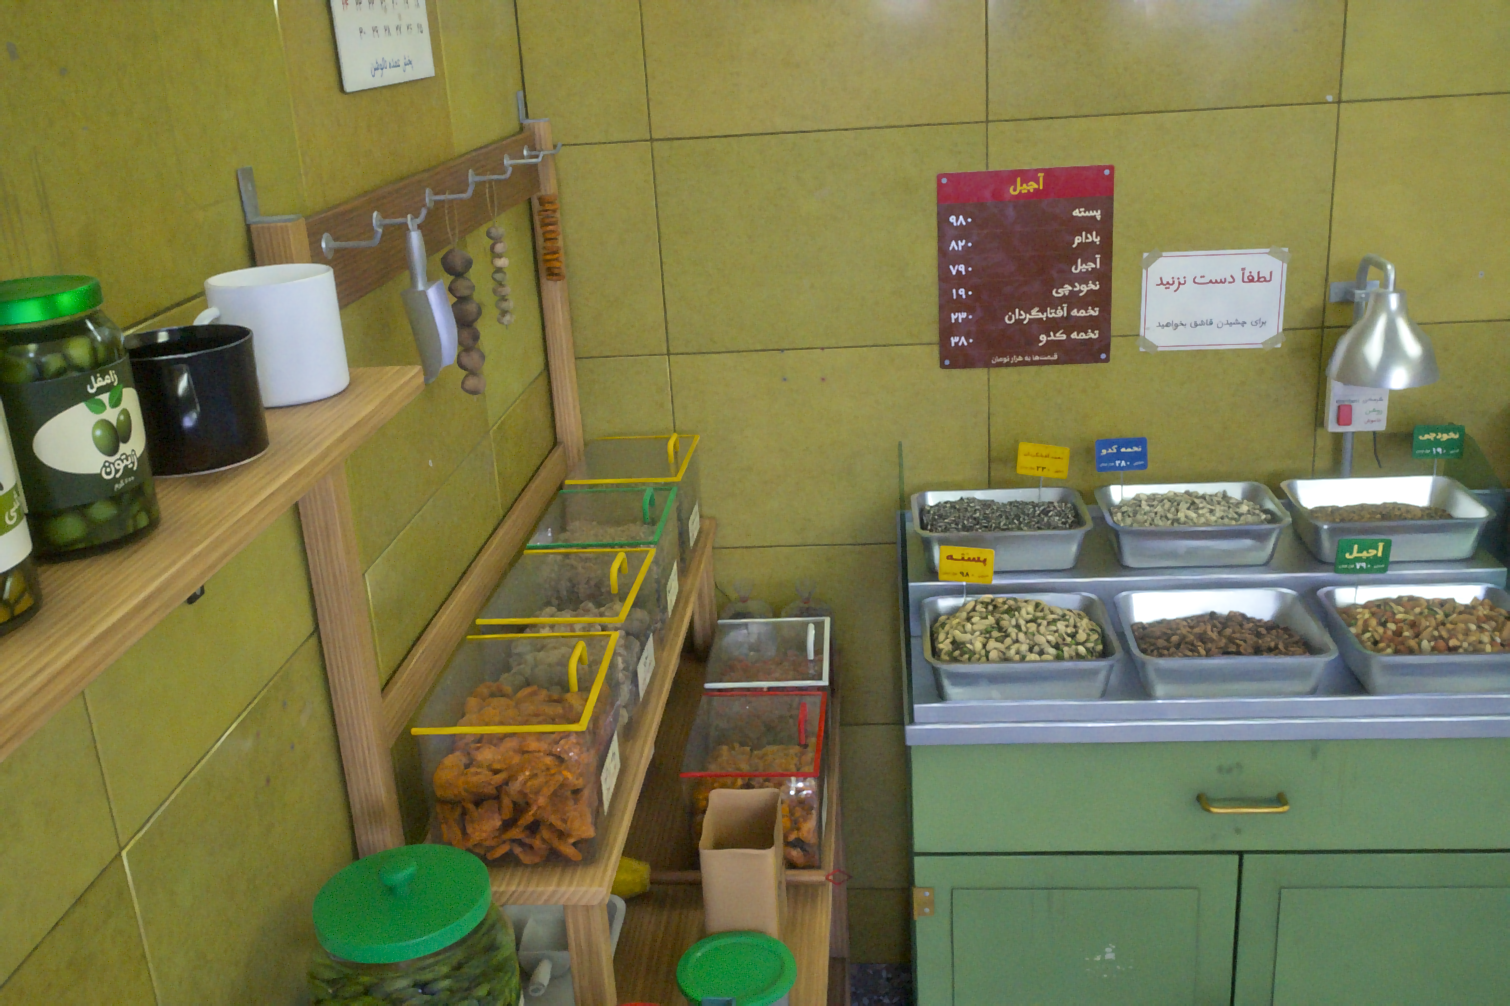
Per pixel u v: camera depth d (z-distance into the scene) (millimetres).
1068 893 1921
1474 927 1887
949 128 2120
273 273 1060
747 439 2306
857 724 2463
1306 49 2044
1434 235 2114
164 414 851
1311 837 1866
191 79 1110
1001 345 2218
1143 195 2129
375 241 1305
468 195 1606
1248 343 2188
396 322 1559
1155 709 1816
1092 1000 1974
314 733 1307
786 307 2230
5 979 846
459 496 1771
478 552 1845
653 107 2145
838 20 2083
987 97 2104
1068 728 1827
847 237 2186
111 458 735
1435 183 2089
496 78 2000
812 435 2295
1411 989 1926
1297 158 2093
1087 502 2294
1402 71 2043
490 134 1961
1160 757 1846
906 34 2081
